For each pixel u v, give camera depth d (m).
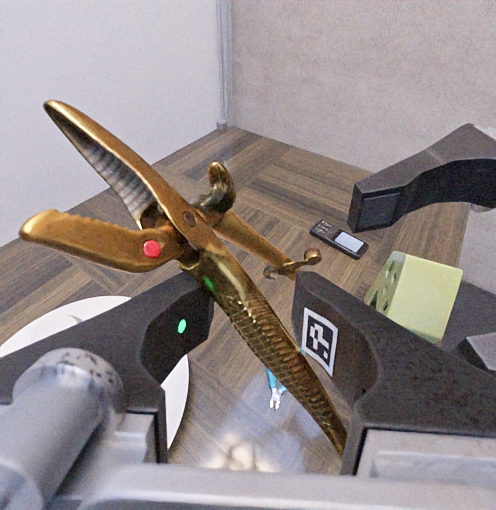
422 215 0.653
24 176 0.536
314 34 0.765
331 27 0.733
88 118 0.079
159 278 0.511
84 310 0.425
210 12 0.722
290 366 0.101
